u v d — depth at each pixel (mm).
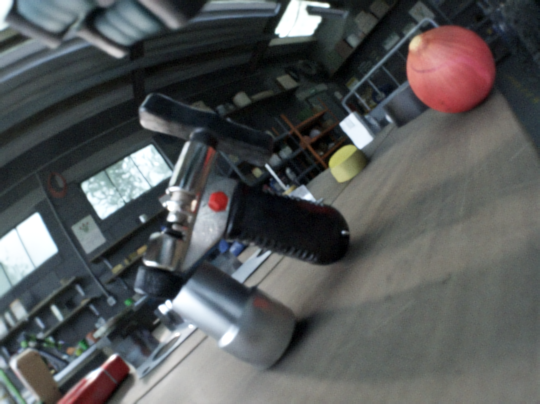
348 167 280
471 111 139
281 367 71
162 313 247
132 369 198
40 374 246
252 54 3879
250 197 101
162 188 2710
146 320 350
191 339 170
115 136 2642
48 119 1873
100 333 303
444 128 162
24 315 1367
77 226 2093
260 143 114
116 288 2082
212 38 3076
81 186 2346
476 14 2478
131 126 2790
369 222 131
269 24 3306
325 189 383
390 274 76
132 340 200
